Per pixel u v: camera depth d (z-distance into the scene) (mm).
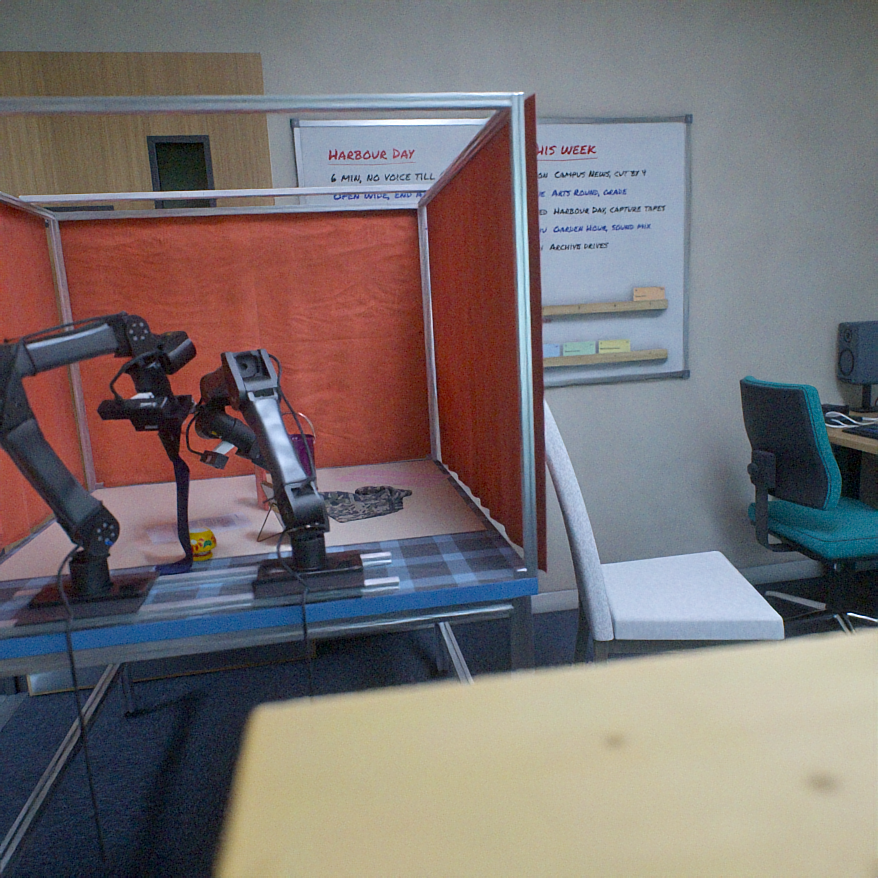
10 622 1152
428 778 398
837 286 2871
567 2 2497
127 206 2220
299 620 1208
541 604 2863
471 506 1746
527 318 1184
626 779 389
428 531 1565
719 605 1749
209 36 2315
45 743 2153
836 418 2571
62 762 1692
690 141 2661
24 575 1426
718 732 426
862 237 2854
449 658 2137
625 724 439
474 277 1616
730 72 2643
